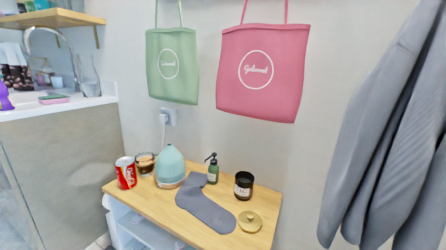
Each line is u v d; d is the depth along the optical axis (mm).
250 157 713
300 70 480
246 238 500
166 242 657
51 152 782
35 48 1332
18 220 859
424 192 366
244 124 684
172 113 795
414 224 379
